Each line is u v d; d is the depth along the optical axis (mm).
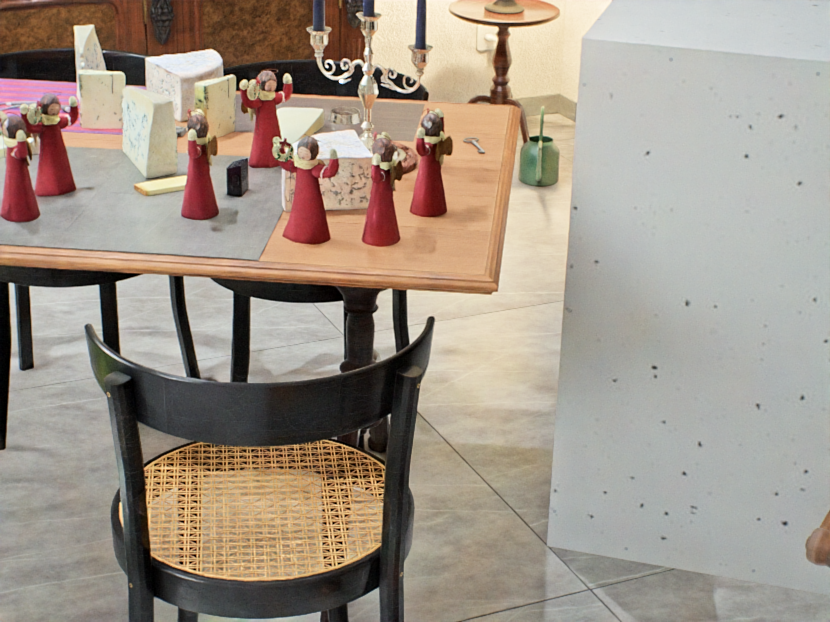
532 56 5652
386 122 3093
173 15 4482
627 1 2994
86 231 2528
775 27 2840
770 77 2674
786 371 2865
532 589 3004
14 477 3331
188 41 4577
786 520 2977
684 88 2722
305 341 3970
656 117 2754
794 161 2717
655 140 2770
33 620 2874
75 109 2669
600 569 3072
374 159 2438
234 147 2933
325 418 2087
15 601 2926
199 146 2547
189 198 2581
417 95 3312
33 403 3633
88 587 2973
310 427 2085
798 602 2987
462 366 3864
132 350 3898
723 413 2930
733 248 2805
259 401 2049
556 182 5076
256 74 3426
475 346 3968
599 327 2934
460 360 3894
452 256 2478
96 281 3239
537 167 4942
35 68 3480
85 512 3213
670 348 2910
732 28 2825
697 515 3025
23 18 4364
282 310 4137
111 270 2457
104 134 2983
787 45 2726
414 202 2637
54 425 3541
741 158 2740
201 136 2553
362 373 2085
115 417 2100
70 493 3278
